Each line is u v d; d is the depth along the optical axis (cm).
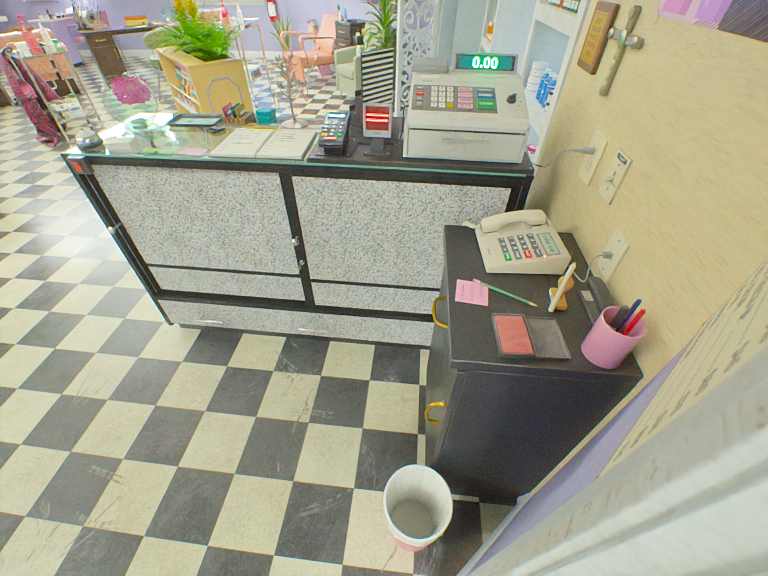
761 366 14.1
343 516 123.4
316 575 111.1
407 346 176.7
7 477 130.4
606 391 72.2
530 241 90.2
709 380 22.4
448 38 408.0
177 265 152.9
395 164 108.3
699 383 24.2
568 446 91.6
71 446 139.6
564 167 112.3
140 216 136.1
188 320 175.9
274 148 116.3
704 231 56.2
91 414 149.8
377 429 146.8
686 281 59.2
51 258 228.1
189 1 254.9
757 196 47.5
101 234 248.3
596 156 91.5
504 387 74.9
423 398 157.3
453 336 74.4
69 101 488.3
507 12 293.0
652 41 72.1
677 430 18.1
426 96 104.5
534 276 88.7
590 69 95.6
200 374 165.2
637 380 68.5
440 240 127.2
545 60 206.7
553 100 156.3
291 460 137.2
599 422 81.4
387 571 112.1
